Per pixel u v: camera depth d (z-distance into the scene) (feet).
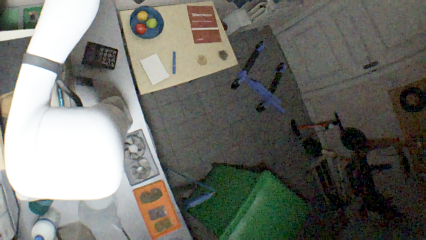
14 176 0.321
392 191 4.087
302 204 2.867
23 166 0.337
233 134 5.799
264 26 8.866
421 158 3.580
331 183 5.455
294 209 2.749
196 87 6.174
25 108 0.449
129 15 3.882
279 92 7.381
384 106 4.900
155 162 2.269
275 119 6.676
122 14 3.827
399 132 4.355
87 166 0.396
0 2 2.342
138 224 1.753
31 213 1.312
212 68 4.064
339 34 6.351
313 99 7.248
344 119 6.080
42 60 0.556
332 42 6.587
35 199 1.156
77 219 1.509
